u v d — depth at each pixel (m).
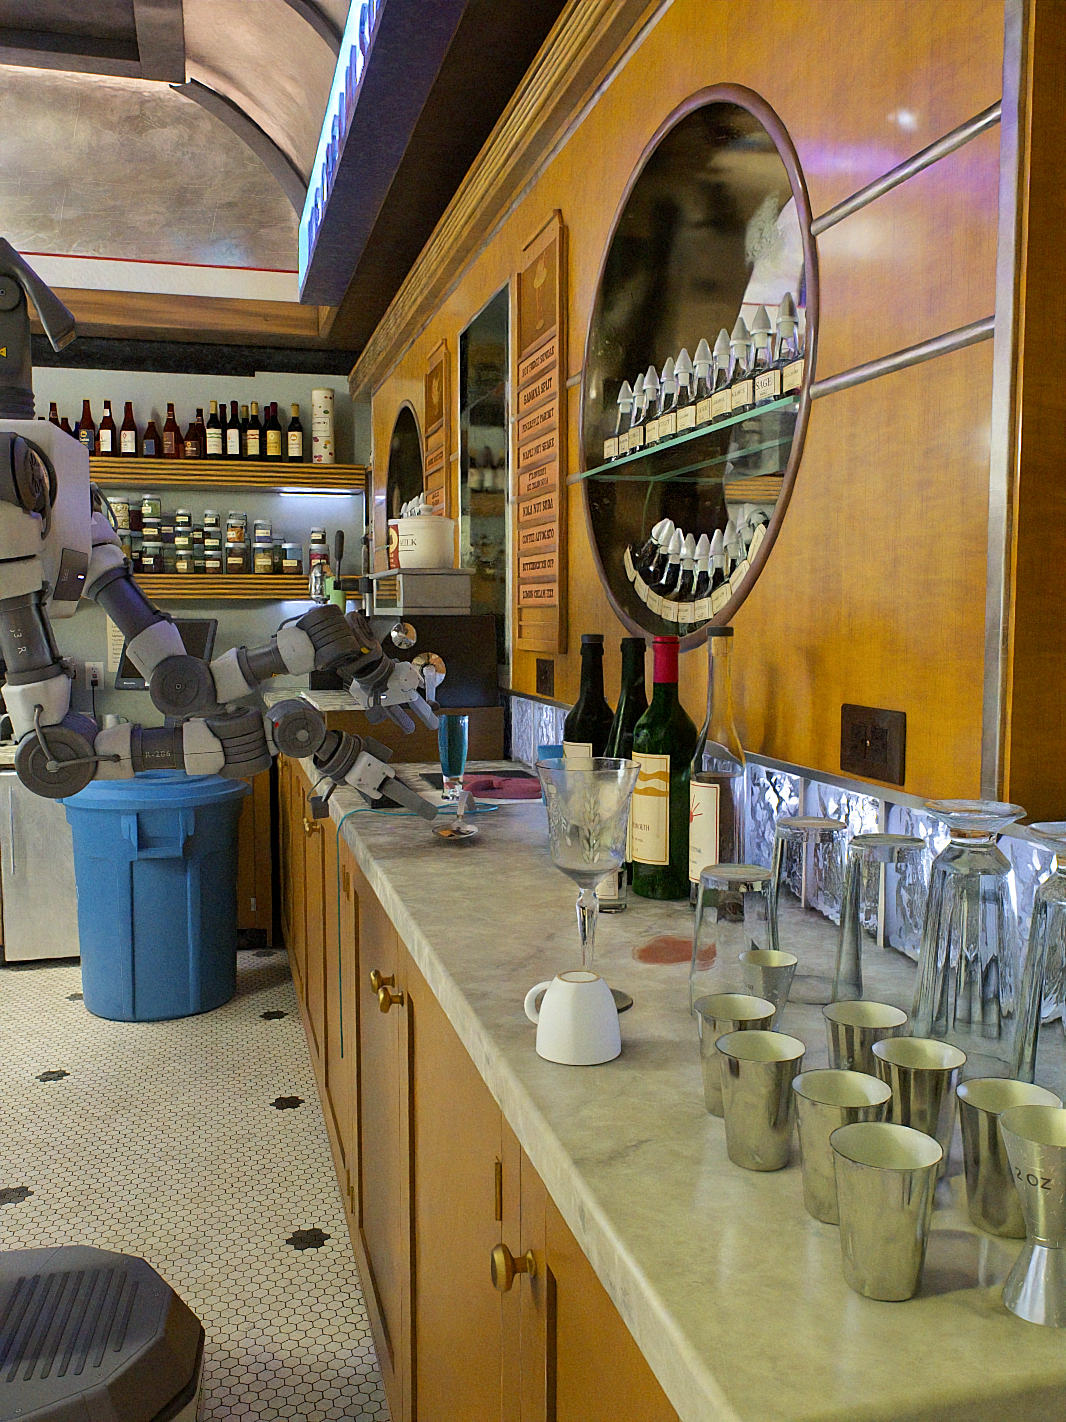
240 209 4.613
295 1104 3.170
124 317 4.524
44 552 1.563
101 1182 2.738
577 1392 0.847
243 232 4.654
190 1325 1.838
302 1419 1.936
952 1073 0.692
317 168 3.267
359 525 5.225
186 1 3.624
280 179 4.528
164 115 4.299
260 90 4.085
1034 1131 0.591
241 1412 1.953
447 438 3.215
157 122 4.321
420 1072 1.486
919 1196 0.570
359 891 2.014
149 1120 3.071
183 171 4.488
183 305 4.573
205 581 4.840
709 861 1.293
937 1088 0.691
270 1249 2.451
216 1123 3.052
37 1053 3.535
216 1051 3.550
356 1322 2.200
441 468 3.312
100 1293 1.841
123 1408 1.629
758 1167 0.713
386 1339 1.819
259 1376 2.045
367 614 3.353
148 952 3.766
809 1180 0.658
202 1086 3.290
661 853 1.369
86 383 4.897
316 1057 3.013
